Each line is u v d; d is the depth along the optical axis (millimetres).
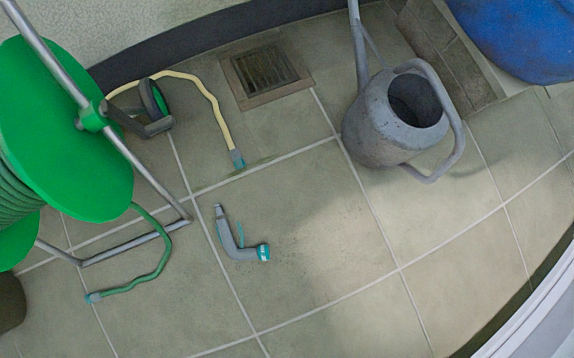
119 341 661
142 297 689
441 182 783
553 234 772
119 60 668
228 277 715
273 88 810
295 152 780
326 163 776
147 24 603
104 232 716
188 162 760
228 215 741
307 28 852
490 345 518
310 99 807
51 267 684
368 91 568
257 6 716
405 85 673
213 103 777
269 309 703
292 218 747
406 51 856
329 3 819
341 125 791
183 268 711
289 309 705
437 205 771
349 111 716
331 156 780
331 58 835
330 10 860
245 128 783
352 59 838
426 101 662
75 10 448
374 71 835
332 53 838
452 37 658
